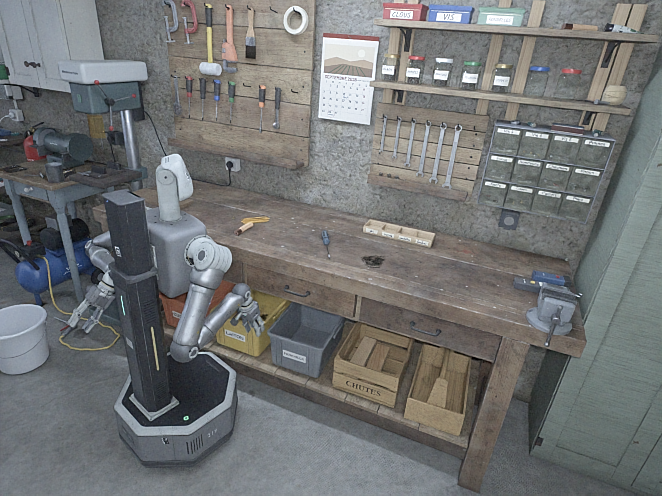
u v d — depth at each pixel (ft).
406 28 5.529
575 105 4.938
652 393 5.255
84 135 8.596
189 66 7.325
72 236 9.118
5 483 5.546
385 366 6.934
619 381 5.359
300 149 7.100
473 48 5.702
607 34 4.525
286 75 6.699
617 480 5.885
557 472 6.268
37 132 8.645
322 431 6.632
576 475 6.245
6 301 9.079
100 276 9.822
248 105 7.169
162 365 5.451
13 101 9.551
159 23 7.434
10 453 5.931
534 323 4.622
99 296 5.231
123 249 4.625
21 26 7.627
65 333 8.185
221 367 6.563
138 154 8.289
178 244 4.764
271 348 6.699
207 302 4.787
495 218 6.445
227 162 7.710
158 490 5.605
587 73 5.303
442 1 5.629
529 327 4.641
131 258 4.674
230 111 7.151
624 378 5.320
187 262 4.939
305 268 5.536
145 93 8.155
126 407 5.750
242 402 7.042
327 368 6.843
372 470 6.086
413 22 5.207
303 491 5.732
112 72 7.135
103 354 7.833
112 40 7.964
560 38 5.177
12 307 7.474
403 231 6.669
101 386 7.140
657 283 4.757
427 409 5.823
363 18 6.092
